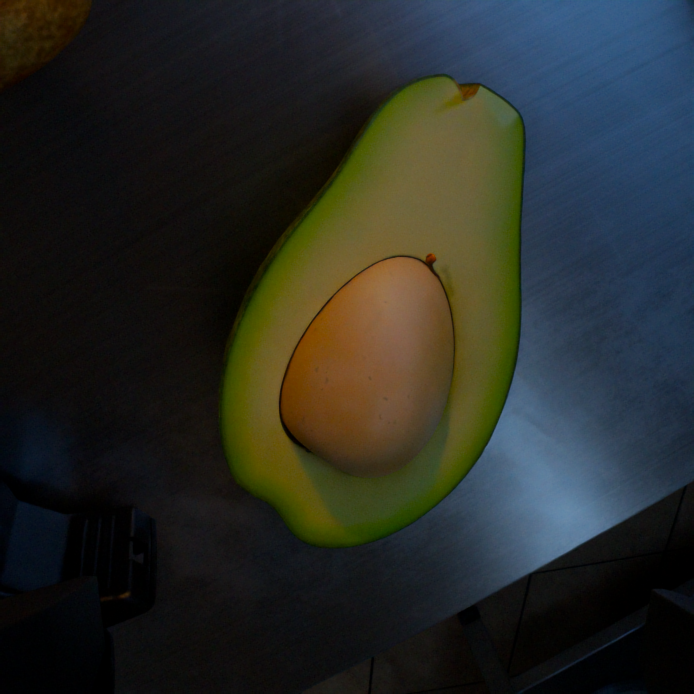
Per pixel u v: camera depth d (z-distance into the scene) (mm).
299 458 206
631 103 221
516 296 205
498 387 214
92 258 210
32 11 143
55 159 196
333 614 288
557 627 1687
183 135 200
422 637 1608
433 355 192
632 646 1397
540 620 1663
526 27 205
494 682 1423
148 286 217
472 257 198
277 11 191
